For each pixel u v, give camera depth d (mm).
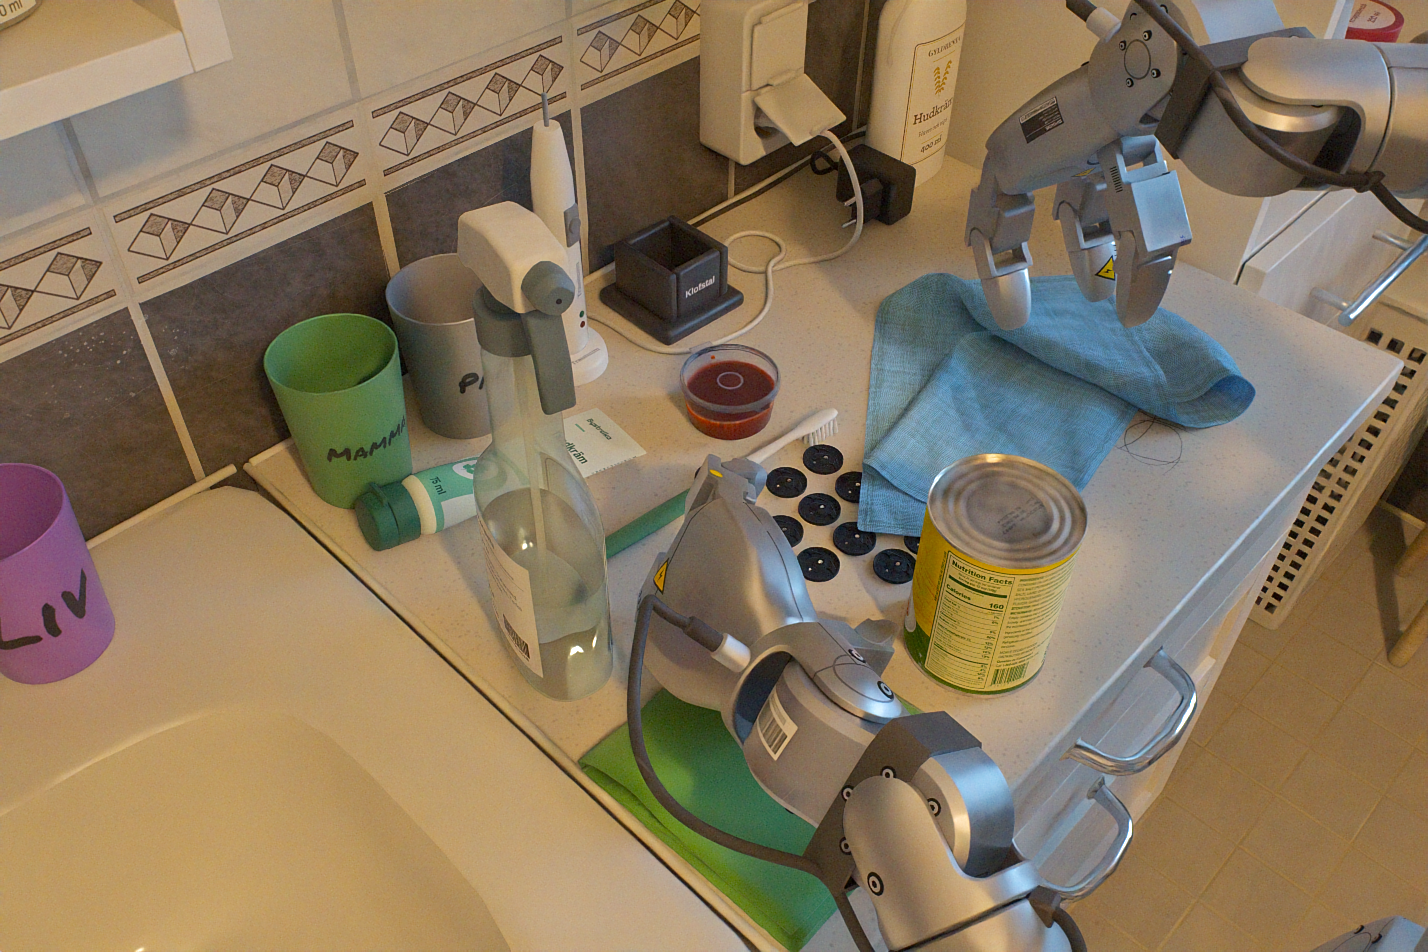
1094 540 713
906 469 746
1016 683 629
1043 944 410
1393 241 1103
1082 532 581
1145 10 490
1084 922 1449
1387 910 1464
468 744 605
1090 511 730
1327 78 479
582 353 805
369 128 698
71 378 641
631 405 793
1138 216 579
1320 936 1440
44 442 649
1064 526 583
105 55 425
